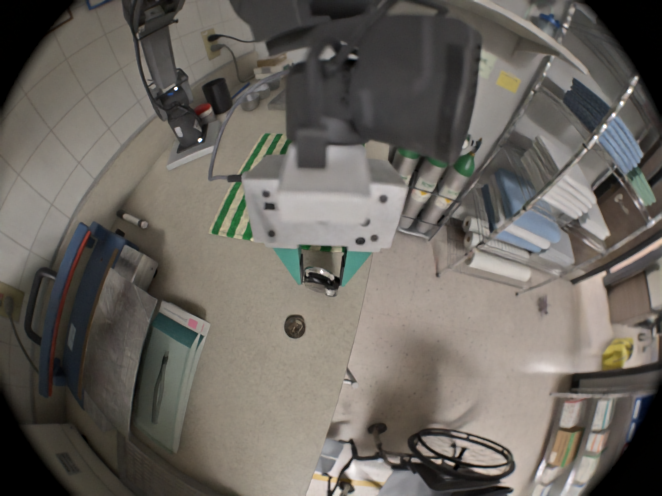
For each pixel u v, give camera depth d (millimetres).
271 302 261
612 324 824
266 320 251
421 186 935
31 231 105
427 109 62
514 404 788
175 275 274
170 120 311
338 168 78
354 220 80
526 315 1060
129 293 206
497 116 580
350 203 72
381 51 56
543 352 915
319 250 290
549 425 610
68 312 198
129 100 251
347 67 78
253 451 172
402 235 1337
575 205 397
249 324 248
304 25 52
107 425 118
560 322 993
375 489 640
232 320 249
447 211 1255
